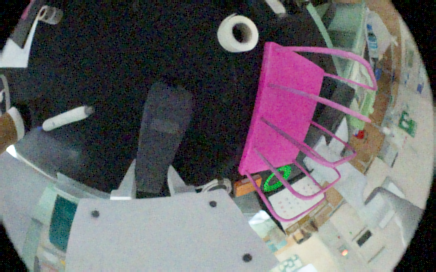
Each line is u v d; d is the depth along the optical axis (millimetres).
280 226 337
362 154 1022
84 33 85
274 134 239
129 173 126
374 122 921
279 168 335
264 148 249
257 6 131
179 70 156
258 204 415
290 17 147
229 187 286
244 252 61
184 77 163
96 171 182
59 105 111
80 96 123
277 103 206
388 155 632
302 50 113
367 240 476
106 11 82
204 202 99
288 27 157
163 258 51
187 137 208
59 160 143
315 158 114
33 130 96
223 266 52
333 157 298
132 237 57
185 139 208
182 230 72
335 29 351
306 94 123
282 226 316
